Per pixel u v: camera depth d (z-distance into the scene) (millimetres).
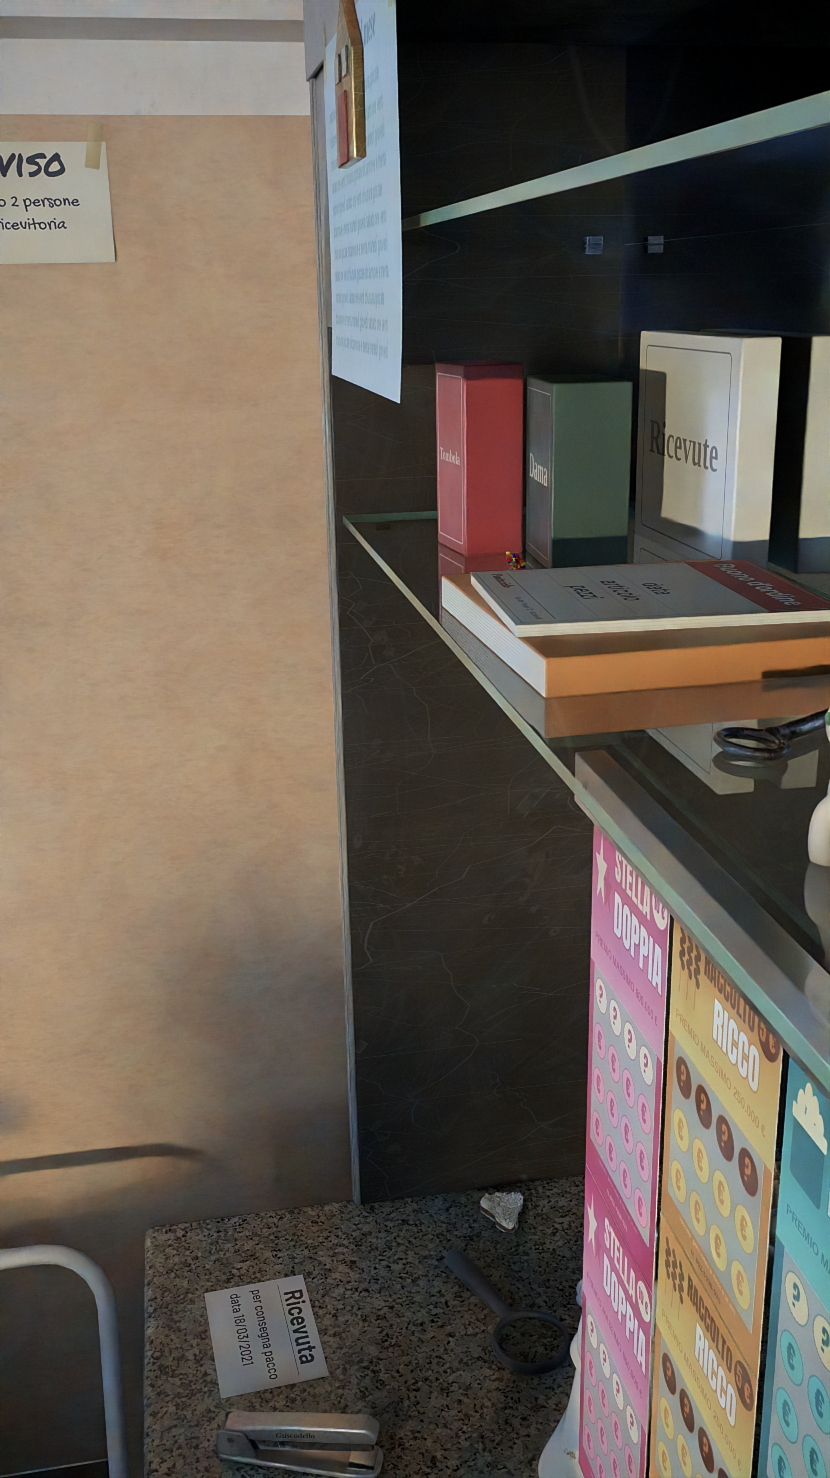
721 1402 547
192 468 1530
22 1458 1894
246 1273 1456
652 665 720
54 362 1469
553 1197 1568
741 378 951
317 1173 1843
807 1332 461
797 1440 476
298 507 1565
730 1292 528
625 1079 641
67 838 1634
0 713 1573
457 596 879
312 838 1693
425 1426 1255
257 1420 1218
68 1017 1705
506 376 1062
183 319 1480
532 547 1090
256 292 1486
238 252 1470
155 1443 1242
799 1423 473
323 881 1713
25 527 1516
